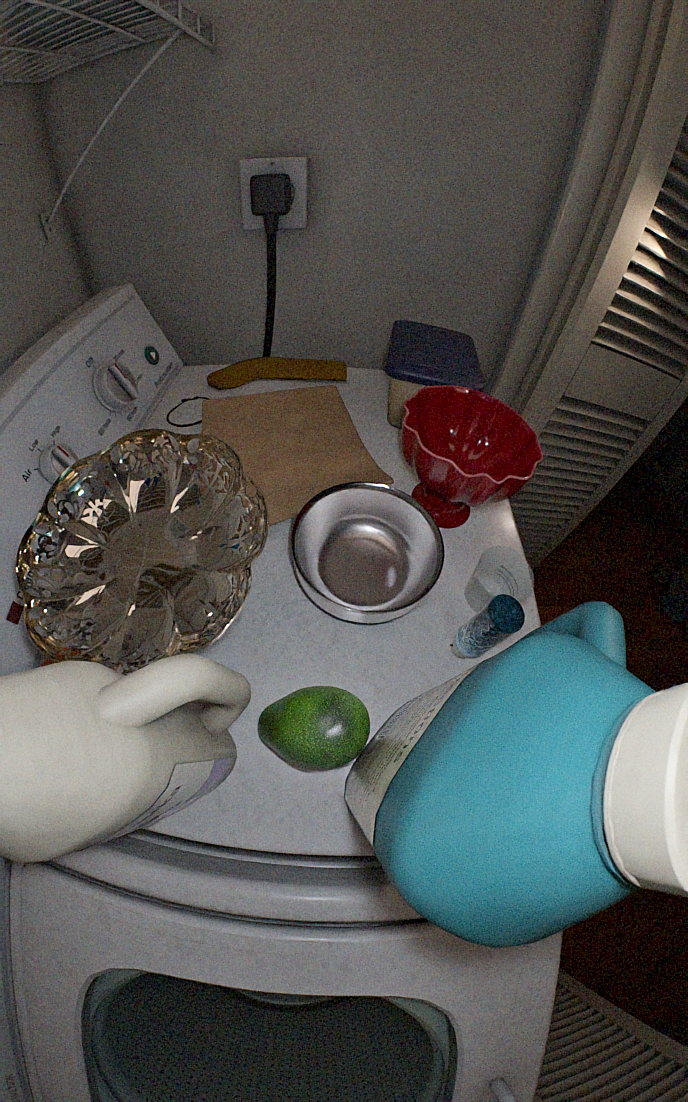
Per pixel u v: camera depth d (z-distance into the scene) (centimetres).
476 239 42.5
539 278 42.9
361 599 33.6
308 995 14.6
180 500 27.4
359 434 47.0
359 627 32.7
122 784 9.8
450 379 38.3
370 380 54.8
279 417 47.6
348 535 37.2
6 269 28.5
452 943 17.0
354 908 19.5
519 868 5.6
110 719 10.7
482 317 55.2
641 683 7.4
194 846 27.2
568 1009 28.0
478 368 40.7
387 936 17.8
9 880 15.8
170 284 51.0
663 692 5.6
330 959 16.5
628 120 14.6
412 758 12.3
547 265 40.4
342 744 20.4
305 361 55.9
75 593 22.7
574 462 70.2
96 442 37.7
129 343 42.7
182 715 17.9
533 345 54.1
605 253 30.6
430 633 32.6
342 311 57.3
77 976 12.0
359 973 15.8
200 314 57.1
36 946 12.6
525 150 27.3
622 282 34.6
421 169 33.6
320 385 53.2
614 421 57.0
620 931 59.4
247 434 45.4
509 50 13.5
